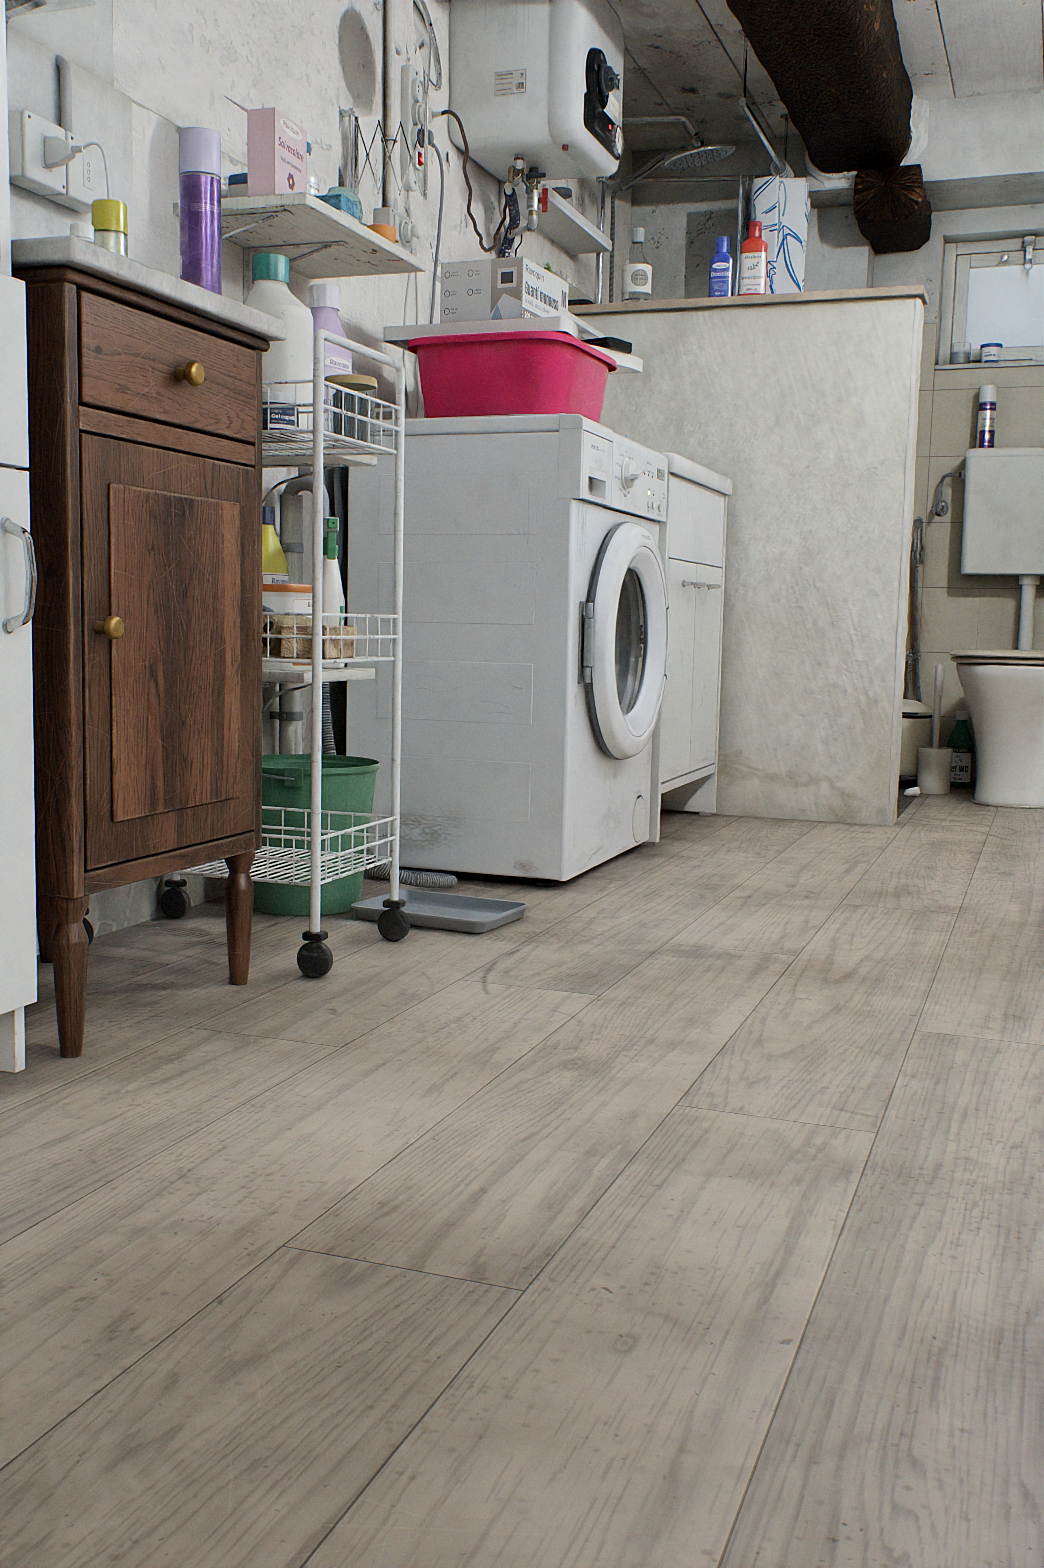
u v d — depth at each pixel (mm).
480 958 2142
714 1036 1763
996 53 3861
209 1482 840
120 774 1643
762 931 2375
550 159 3420
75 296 1533
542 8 3233
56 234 2057
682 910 2534
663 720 3256
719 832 3496
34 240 1502
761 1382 963
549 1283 1098
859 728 3688
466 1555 780
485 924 2305
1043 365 4468
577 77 3230
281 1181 1284
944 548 4618
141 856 1699
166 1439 883
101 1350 986
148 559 1670
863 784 3698
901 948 2272
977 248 4605
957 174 4206
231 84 2509
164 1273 1102
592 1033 1765
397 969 2065
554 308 2818
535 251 3927
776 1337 1023
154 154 2263
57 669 1567
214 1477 845
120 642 1629
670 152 4234
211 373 1773
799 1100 1533
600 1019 1827
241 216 2306
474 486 2676
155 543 1681
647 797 3209
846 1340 1022
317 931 1998
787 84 3608
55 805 1584
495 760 2715
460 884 2737
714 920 2454
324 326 2423
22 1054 1578
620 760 2992
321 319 2426
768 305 3669
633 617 3060
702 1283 1104
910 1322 1050
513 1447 881
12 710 1503
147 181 2250
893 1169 1345
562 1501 829
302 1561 772
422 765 2765
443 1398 934
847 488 3642
